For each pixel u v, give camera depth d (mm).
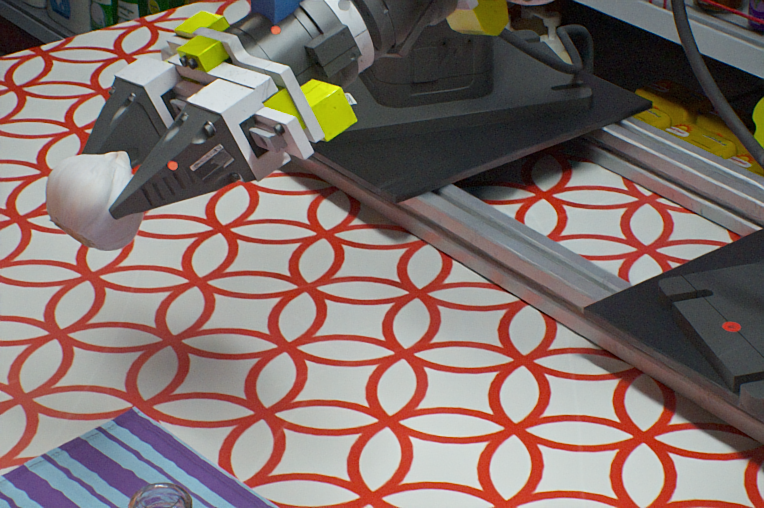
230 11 1512
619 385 1006
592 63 1374
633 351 1016
